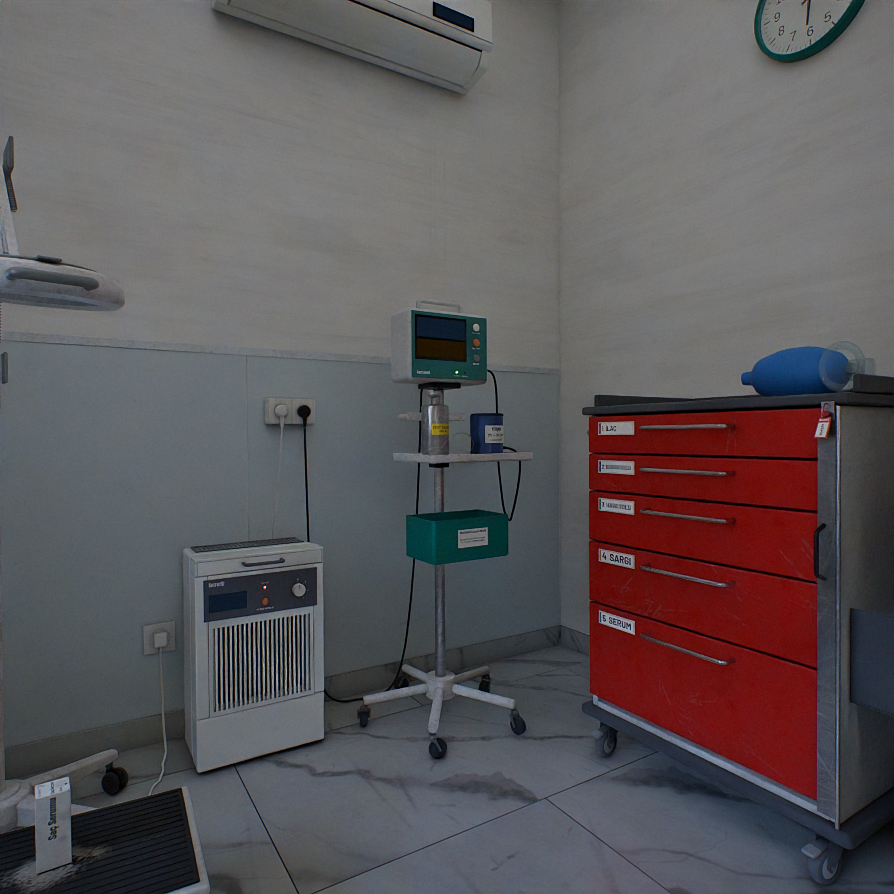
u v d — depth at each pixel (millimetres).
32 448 1594
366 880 1205
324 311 2009
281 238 1933
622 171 2248
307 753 1690
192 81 1792
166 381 1760
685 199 2021
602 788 1513
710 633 1358
